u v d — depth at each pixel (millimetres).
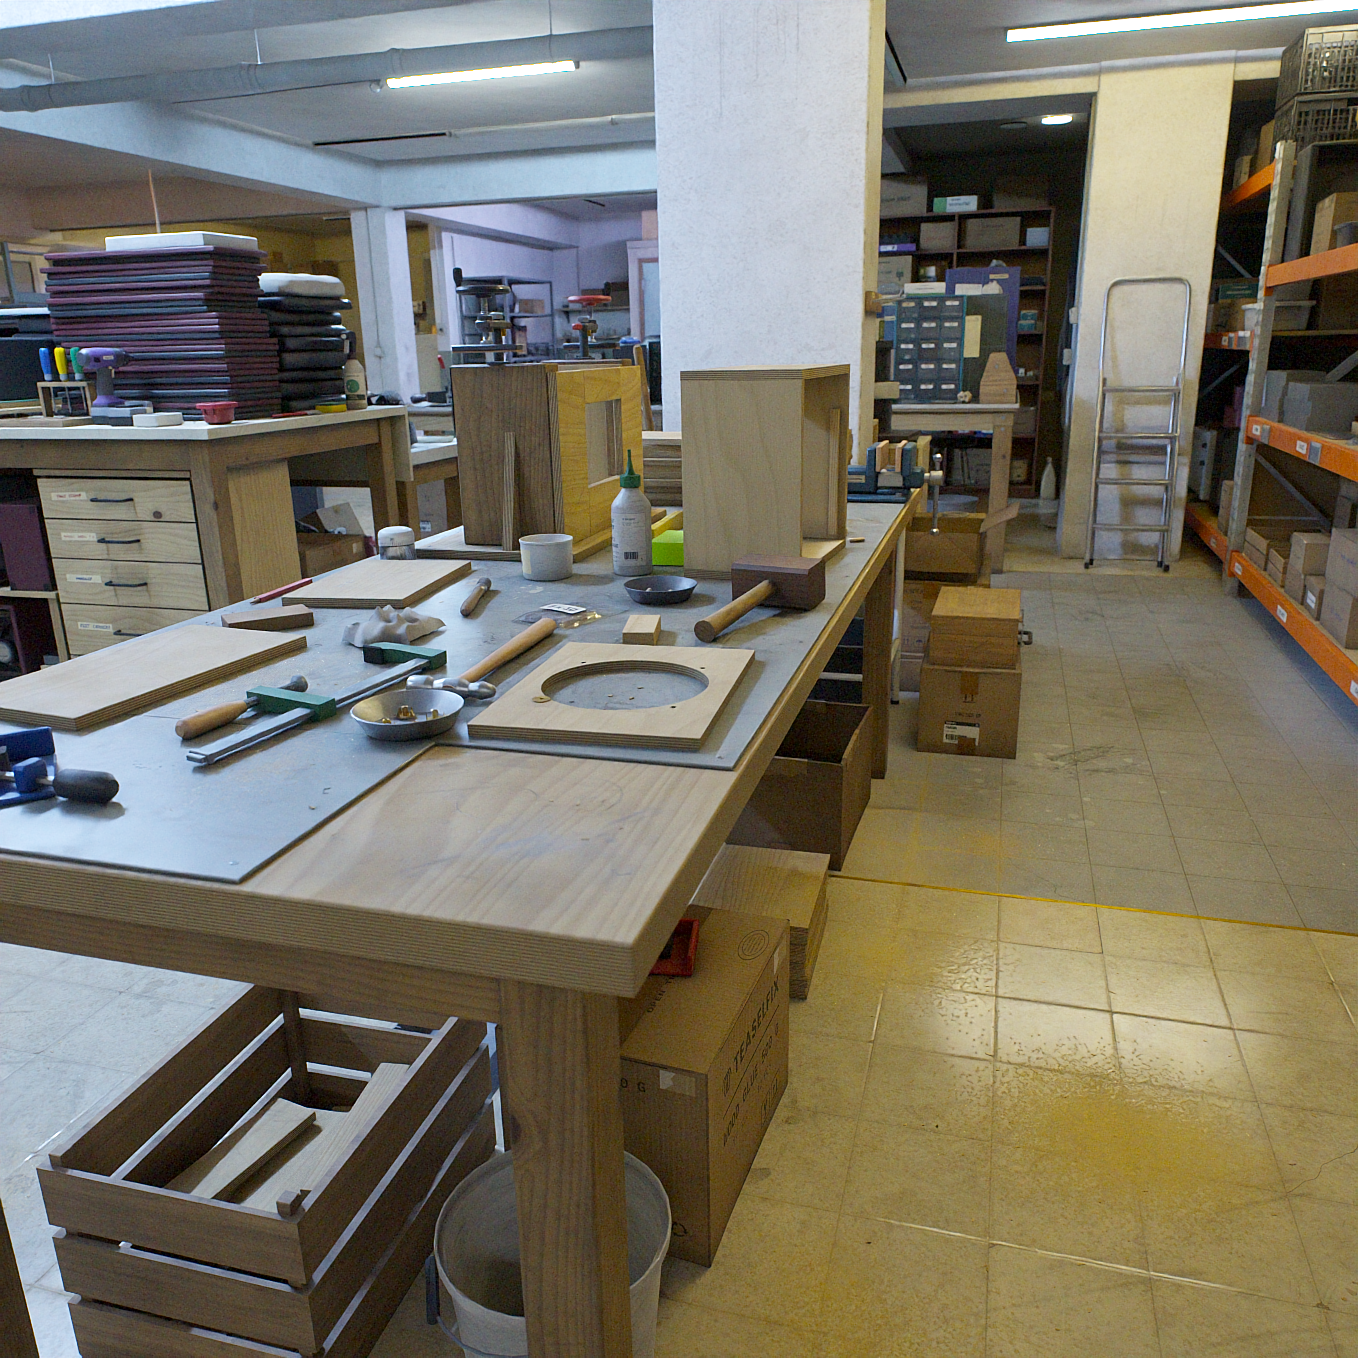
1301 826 2681
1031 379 7960
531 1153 845
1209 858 2529
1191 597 5026
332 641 1417
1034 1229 1489
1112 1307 1367
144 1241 1230
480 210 11021
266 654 1329
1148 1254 1445
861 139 3285
